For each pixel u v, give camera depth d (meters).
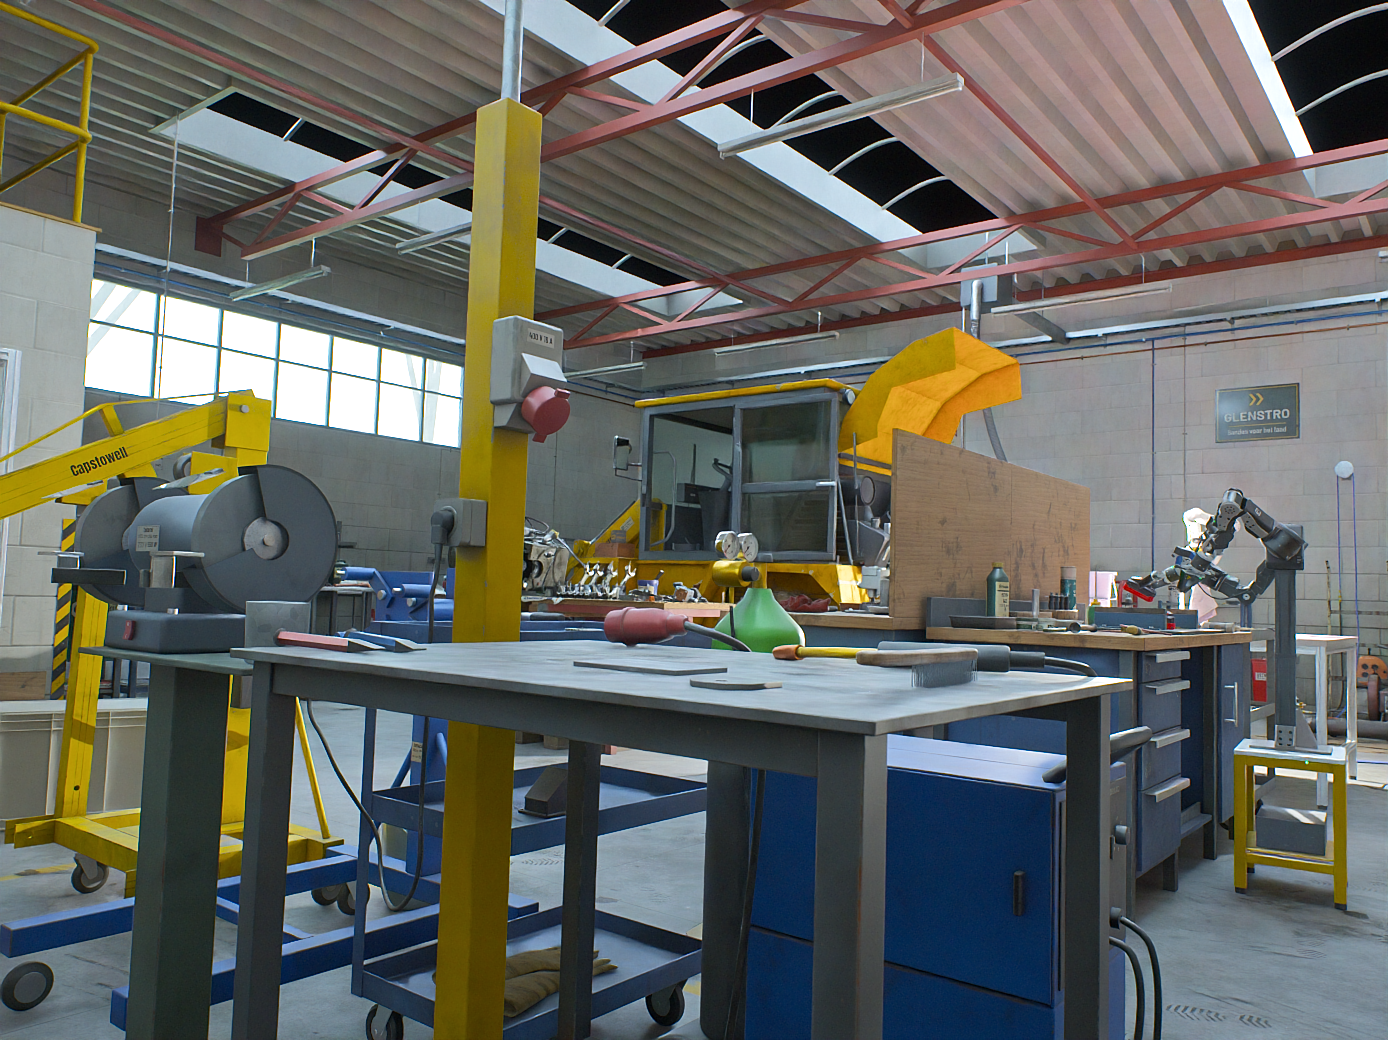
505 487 1.706
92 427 9.445
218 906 2.404
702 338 14.677
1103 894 1.200
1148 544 10.865
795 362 13.767
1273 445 10.216
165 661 1.478
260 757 1.269
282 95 7.656
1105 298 8.987
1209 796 3.926
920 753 1.749
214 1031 2.154
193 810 1.630
